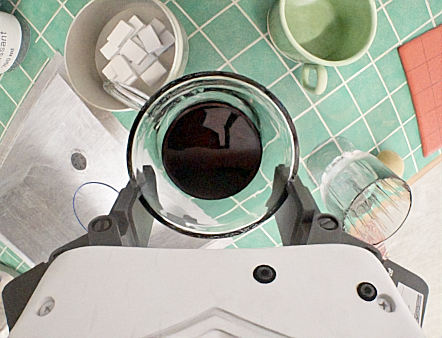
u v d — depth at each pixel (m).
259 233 0.352
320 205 0.329
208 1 0.230
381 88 0.258
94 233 0.085
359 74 0.253
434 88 0.245
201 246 0.366
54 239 0.504
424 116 0.261
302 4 0.220
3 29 0.200
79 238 0.090
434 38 0.221
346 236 0.090
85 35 0.219
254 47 0.250
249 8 0.232
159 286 0.052
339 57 0.200
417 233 1.457
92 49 0.244
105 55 0.242
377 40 0.234
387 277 0.052
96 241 0.082
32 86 0.270
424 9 0.214
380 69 0.248
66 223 0.554
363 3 0.165
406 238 1.476
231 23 0.240
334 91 0.265
